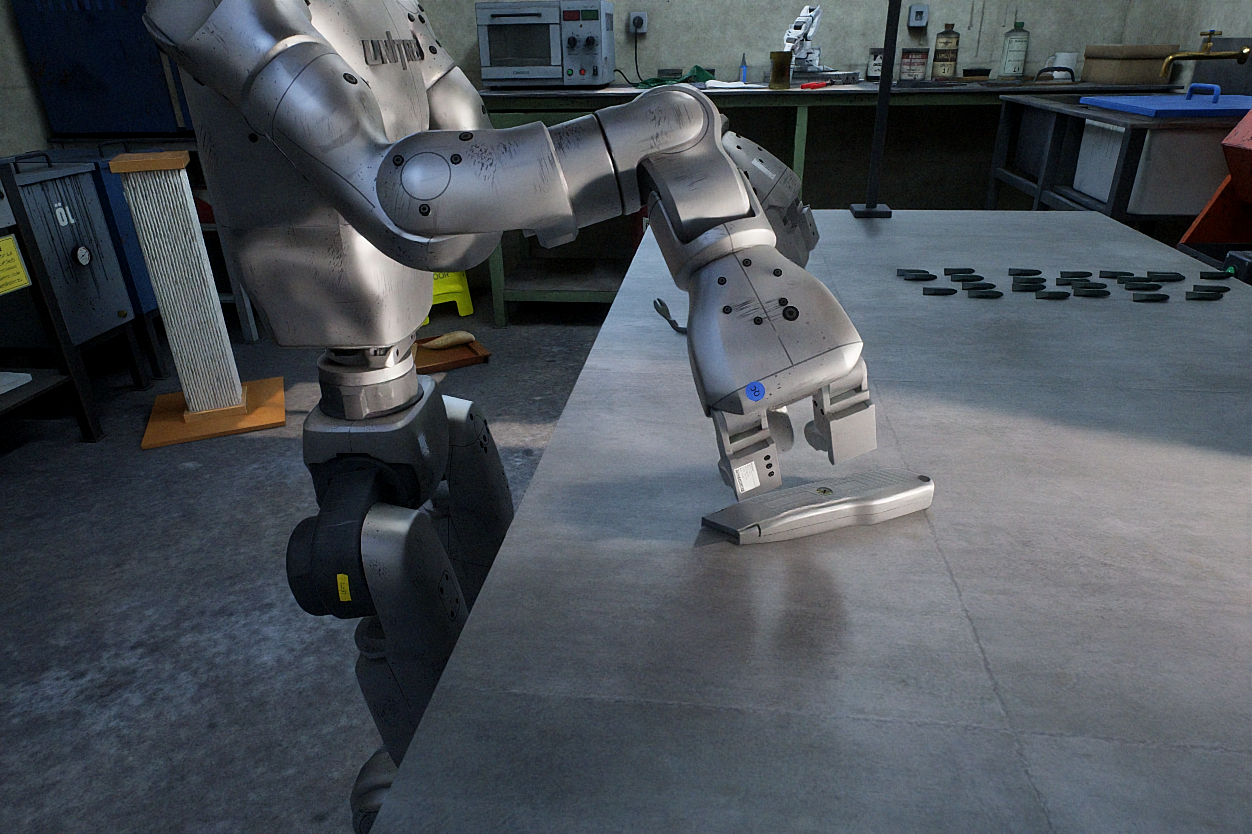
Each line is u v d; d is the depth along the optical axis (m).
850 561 0.454
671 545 0.472
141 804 1.236
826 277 0.987
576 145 0.429
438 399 0.779
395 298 0.643
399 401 0.723
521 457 2.243
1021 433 0.595
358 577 0.645
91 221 2.464
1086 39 3.060
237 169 0.563
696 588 0.434
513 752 0.336
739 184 0.418
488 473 0.886
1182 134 1.784
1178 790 0.314
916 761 0.329
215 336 2.395
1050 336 0.782
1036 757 0.329
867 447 0.434
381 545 0.648
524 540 0.479
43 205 2.288
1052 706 0.354
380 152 0.439
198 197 3.200
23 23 2.702
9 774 1.292
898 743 0.337
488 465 0.888
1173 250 1.075
